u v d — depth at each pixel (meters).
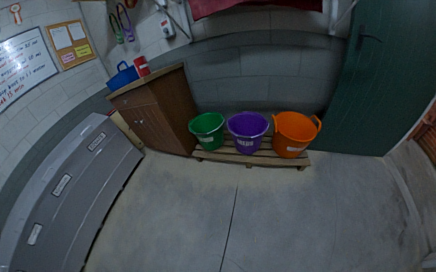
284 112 0.786
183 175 0.929
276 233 0.467
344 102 0.458
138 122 0.799
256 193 0.708
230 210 0.648
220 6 0.345
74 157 0.403
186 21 0.497
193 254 0.435
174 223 0.604
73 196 0.329
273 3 0.306
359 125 0.475
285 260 0.325
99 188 0.573
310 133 0.652
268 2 0.306
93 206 0.470
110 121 0.738
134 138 1.193
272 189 0.701
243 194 0.723
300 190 0.632
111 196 0.672
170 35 0.568
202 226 0.582
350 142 0.597
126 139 0.920
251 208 0.633
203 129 1.047
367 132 0.457
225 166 0.940
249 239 0.478
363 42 0.196
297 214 0.516
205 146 0.915
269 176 0.786
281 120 0.827
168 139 0.848
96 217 0.460
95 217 0.451
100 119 0.678
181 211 0.676
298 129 0.791
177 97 0.765
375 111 0.343
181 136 0.845
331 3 0.206
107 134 0.711
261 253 0.396
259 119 0.826
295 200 0.591
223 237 0.513
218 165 0.960
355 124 0.491
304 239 0.381
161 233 0.541
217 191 0.775
